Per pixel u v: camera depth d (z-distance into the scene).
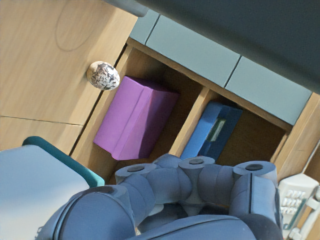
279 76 1.706
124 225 0.218
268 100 1.713
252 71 1.734
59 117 0.650
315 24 0.282
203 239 0.202
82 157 1.986
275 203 0.249
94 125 1.949
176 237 0.202
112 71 0.638
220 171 0.270
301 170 1.920
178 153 1.857
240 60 1.749
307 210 1.976
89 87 0.670
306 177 1.869
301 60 0.282
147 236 0.203
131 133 1.935
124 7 0.555
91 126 1.942
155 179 0.276
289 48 0.287
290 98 1.691
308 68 0.279
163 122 2.096
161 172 0.278
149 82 2.051
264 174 0.257
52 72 0.601
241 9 0.309
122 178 0.279
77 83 0.647
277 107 1.702
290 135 1.668
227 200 0.268
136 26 1.873
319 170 1.970
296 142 1.664
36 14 0.541
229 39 0.311
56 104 0.634
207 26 0.321
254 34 0.301
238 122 2.072
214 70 1.775
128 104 1.943
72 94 0.649
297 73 0.284
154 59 2.066
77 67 0.633
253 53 0.302
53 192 0.328
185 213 0.286
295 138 1.662
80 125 0.695
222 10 0.316
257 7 0.303
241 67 1.746
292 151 1.678
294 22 0.289
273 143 2.025
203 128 1.847
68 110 0.658
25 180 0.324
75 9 0.583
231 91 1.752
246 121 2.062
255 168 0.263
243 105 1.758
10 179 0.318
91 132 1.955
